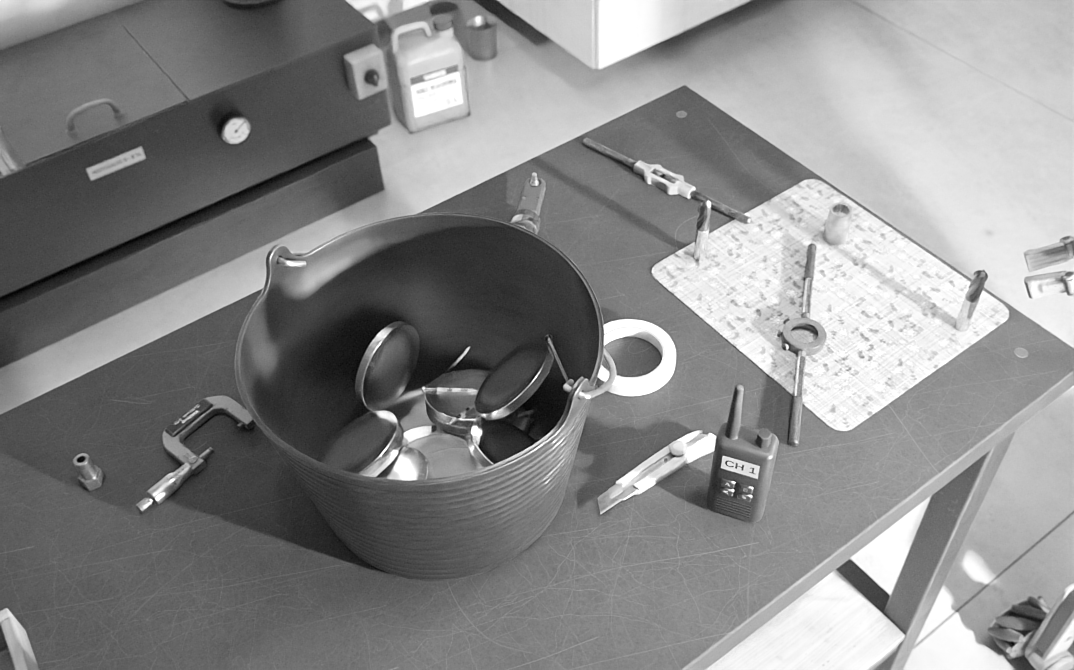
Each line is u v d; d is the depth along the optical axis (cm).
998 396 118.8
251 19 248.3
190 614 103.4
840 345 124.5
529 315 111.1
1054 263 119.0
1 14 241.1
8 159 215.3
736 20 324.6
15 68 236.9
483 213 142.4
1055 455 212.5
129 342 240.6
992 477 139.4
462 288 113.0
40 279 235.1
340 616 102.8
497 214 142.1
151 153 228.8
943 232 257.7
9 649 96.2
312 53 238.5
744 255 135.2
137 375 124.6
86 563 107.6
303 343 107.8
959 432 115.6
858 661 163.4
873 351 123.7
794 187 144.0
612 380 95.2
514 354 112.0
